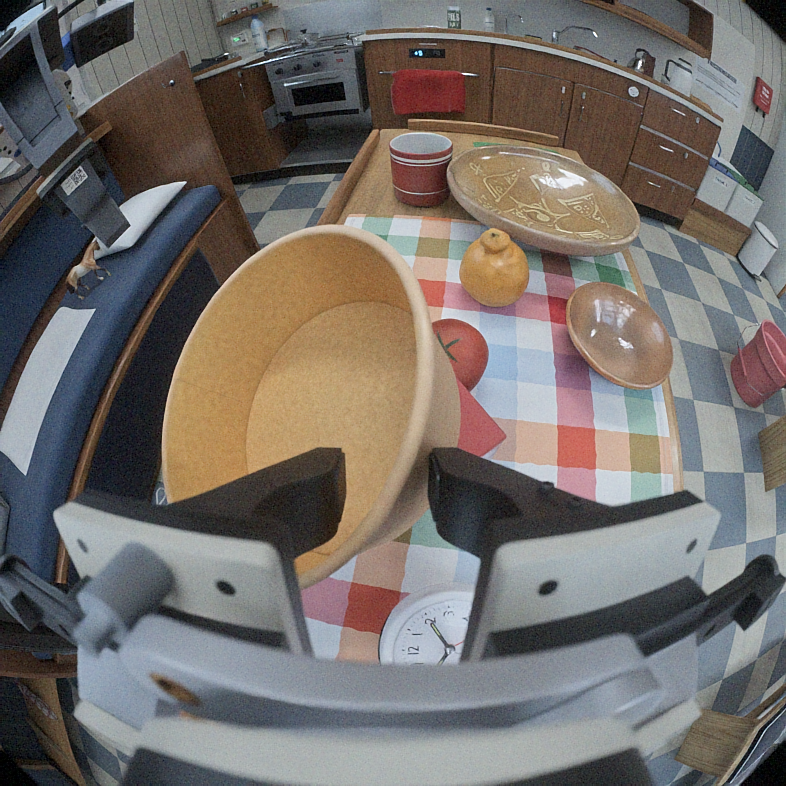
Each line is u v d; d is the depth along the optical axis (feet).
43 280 2.645
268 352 0.658
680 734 1.240
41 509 1.787
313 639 0.701
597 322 1.003
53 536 1.851
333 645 0.692
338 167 5.927
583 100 3.432
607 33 2.764
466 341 0.835
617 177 4.473
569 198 1.270
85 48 0.172
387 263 0.375
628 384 0.786
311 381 0.596
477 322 1.088
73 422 2.231
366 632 0.706
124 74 2.502
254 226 5.438
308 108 4.724
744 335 3.694
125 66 2.397
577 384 0.961
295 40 3.695
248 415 0.658
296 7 3.473
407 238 1.303
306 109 4.744
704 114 2.390
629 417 0.895
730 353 3.572
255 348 0.637
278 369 0.650
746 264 4.318
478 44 3.091
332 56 3.731
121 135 2.754
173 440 0.513
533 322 1.074
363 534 0.276
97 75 1.999
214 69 3.587
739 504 2.590
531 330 1.060
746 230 3.851
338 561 0.280
